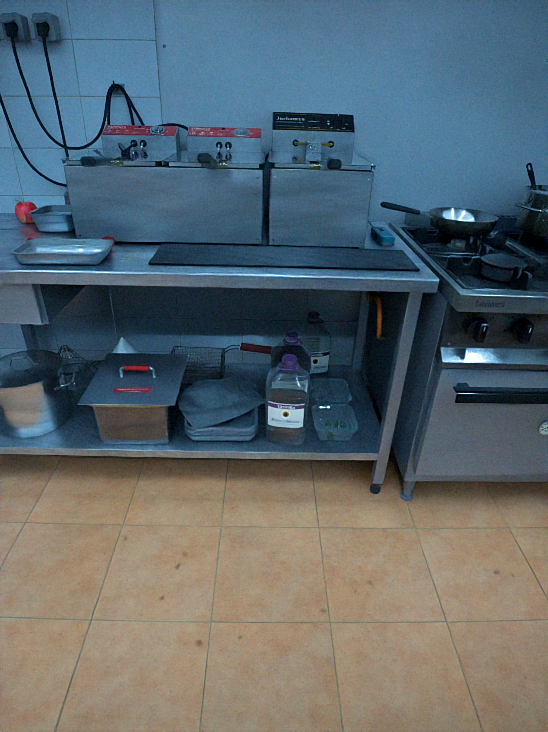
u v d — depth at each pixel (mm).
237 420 1710
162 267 1268
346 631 1272
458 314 1243
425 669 1186
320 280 1251
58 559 1441
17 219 1723
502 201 1861
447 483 1789
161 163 1352
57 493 1683
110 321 2124
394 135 1732
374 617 1309
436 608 1336
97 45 1570
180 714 1080
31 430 1630
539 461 1496
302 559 1473
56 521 1571
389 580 1415
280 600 1348
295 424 1601
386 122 1708
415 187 1831
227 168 1338
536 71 1621
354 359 2113
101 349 2201
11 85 1627
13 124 1694
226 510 1641
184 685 1137
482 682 1159
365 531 1578
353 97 1664
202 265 1287
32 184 1807
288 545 1519
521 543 1545
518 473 1523
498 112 1691
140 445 1630
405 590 1386
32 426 1624
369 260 1359
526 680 1163
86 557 1452
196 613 1305
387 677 1167
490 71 1622
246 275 1242
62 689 1116
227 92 1652
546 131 1725
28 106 1664
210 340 2183
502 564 1472
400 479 1802
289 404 1558
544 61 1604
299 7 1521
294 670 1178
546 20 1539
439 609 1334
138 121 1698
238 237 1440
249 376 2058
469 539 1557
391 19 1540
